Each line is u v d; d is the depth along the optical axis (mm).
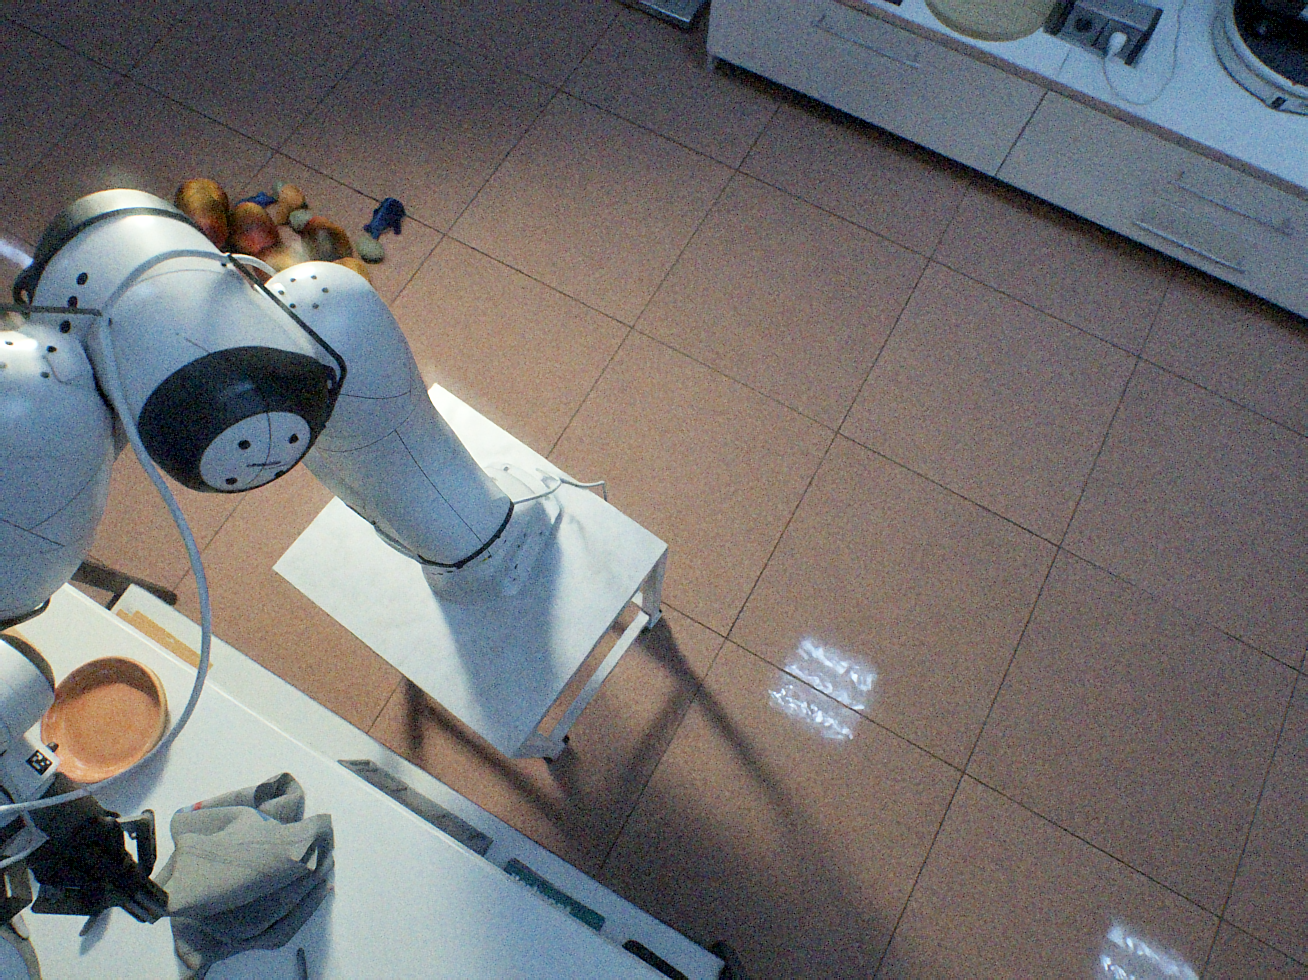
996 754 1676
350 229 2091
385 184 2135
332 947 901
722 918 1584
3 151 2183
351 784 955
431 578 1046
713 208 2104
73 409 428
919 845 1623
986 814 1640
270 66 2268
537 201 2114
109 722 968
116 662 980
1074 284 2028
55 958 898
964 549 1814
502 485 1061
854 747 1683
